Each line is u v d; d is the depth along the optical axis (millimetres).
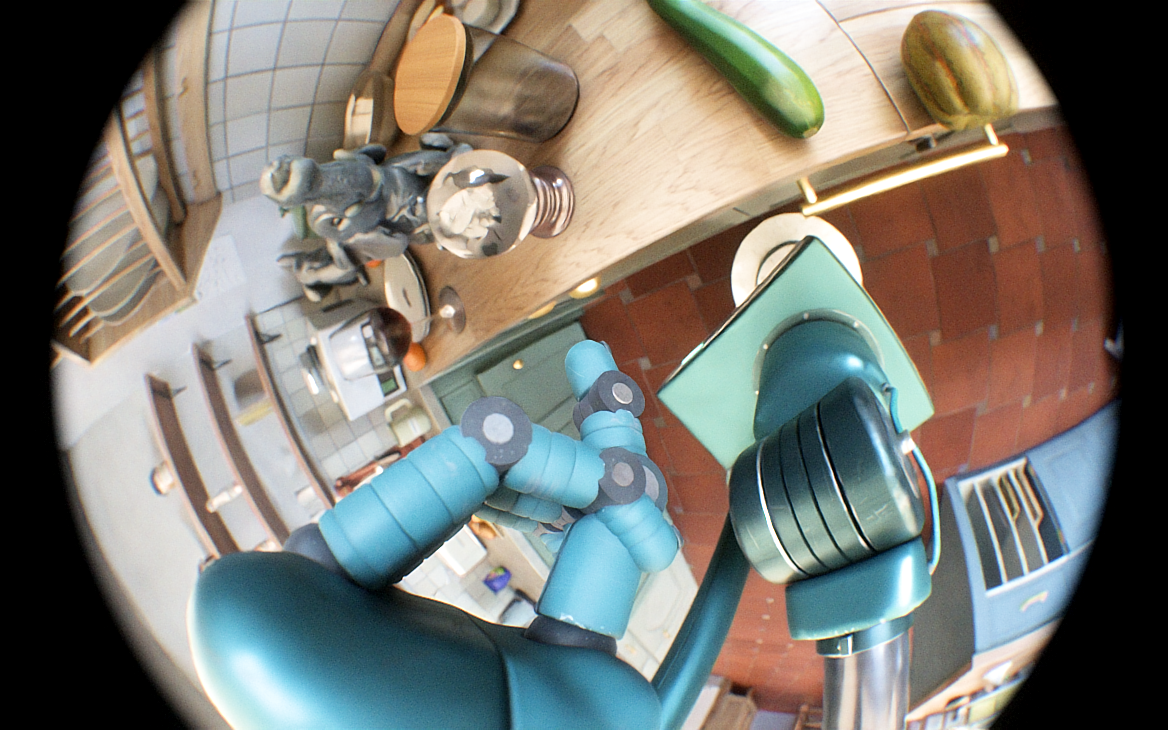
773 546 150
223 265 431
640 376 1444
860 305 241
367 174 212
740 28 103
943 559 471
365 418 1092
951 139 190
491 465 61
